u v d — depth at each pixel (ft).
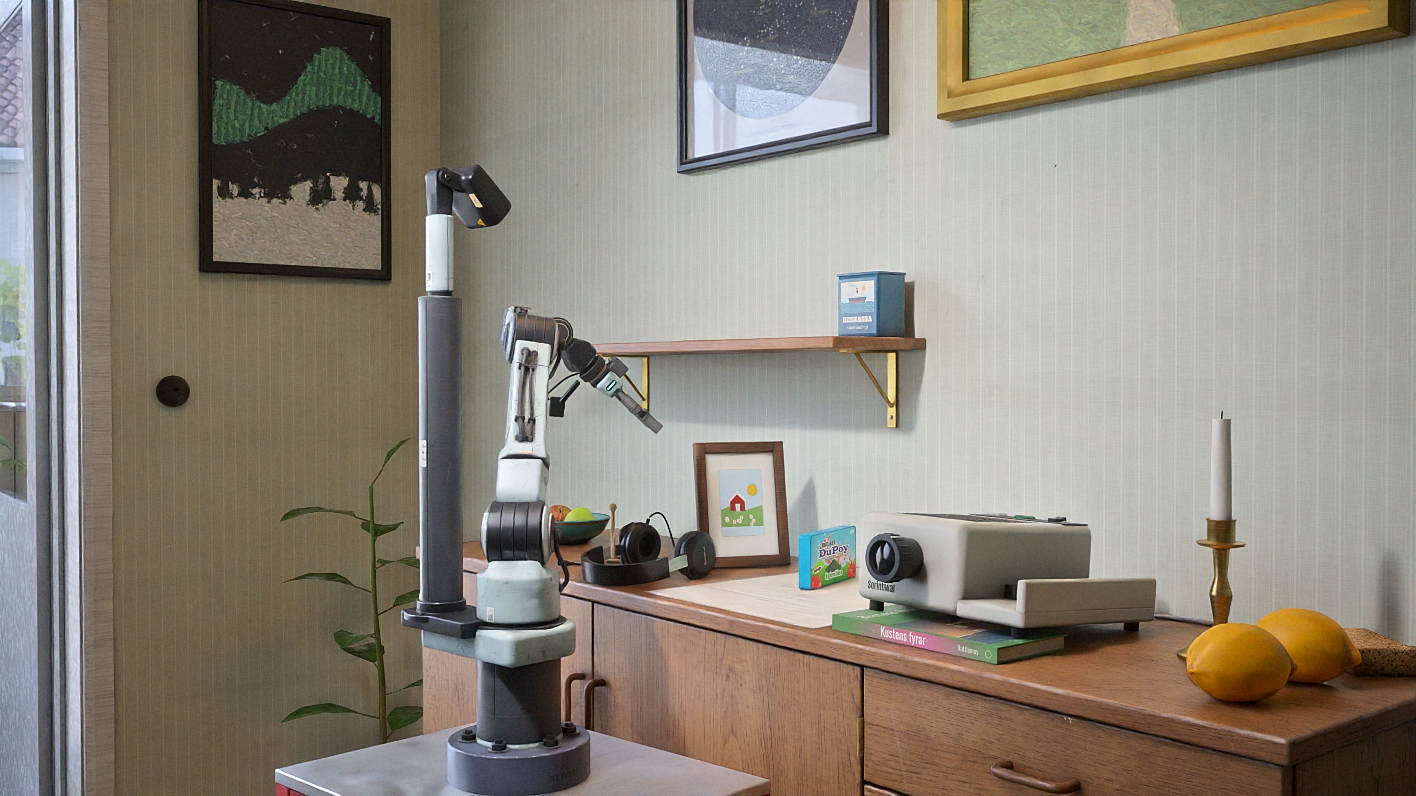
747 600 5.871
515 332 5.652
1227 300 5.387
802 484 7.383
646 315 8.515
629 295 8.660
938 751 4.663
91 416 9.049
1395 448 4.876
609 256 8.834
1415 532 4.824
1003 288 6.275
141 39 9.258
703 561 6.500
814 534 6.159
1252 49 5.154
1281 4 5.125
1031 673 4.447
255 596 9.806
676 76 8.239
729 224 7.853
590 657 6.383
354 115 10.181
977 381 6.404
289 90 9.861
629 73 8.631
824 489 7.245
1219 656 3.977
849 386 7.085
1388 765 4.061
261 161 9.738
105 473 9.108
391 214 10.440
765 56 7.502
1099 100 5.849
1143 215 5.684
